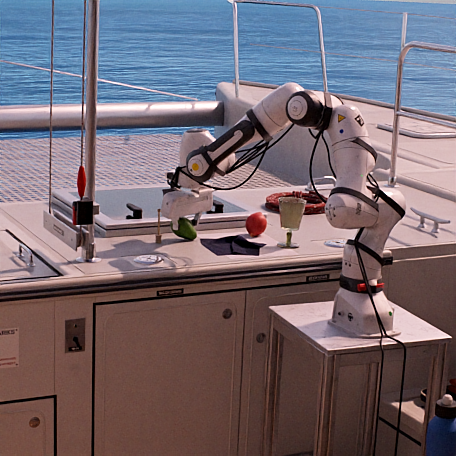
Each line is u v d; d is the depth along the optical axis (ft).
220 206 12.500
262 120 10.718
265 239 11.907
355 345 9.784
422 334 10.152
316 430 9.916
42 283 10.004
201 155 10.918
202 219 12.177
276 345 10.817
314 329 10.173
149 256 10.954
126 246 11.366
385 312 10.079
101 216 12.027
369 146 10.166
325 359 9.691
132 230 11.829
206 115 25.448
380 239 10.160
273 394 10.936
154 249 11.298
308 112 10.204
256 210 12.654
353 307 10.127
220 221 12.327
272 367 10.832
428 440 7.816
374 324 10.026
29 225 12.065
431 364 10.218
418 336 10.092
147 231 11.911
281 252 11.398
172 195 11.361
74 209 10.276
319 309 10.775
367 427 11.427
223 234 12.044
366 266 10.149
